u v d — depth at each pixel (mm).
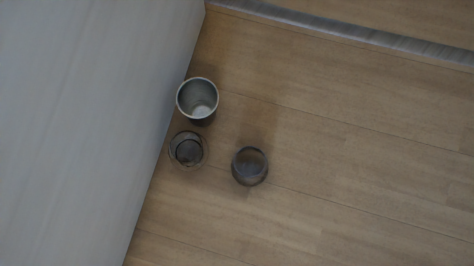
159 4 1016
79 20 704
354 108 1362
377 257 1285
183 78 1385
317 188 1326
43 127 688
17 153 643
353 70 1382
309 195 1324
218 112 1382
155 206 1342
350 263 1286
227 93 1391
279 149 1352
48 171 740
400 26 1398
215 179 1347
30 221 732
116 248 1210
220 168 1352
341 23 1407
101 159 938
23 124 637
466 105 1346
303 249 1299
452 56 1370
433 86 1360
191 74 1407
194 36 1375
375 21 1405
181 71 1341
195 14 1320
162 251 1319
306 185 1330
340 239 1298
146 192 1339
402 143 1336
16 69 589
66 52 693
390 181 1319
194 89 1303
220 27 1429
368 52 1389
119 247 1234
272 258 1299
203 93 1327
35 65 626
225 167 1351
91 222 984
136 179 1208
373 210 1307
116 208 1117
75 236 922
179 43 1244
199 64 1412
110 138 953
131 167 1139
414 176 1318
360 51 1391
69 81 724
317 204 1318
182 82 1386
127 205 1196
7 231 676
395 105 1357
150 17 984
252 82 1393
